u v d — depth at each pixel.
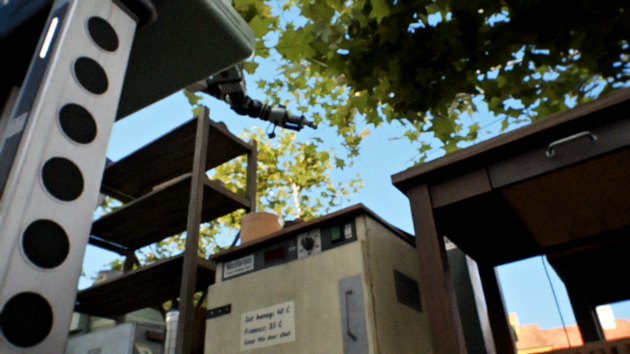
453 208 1.412
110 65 0.762
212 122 1.998
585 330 1.518
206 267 1.686
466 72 3.135
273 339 1.274
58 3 0.772
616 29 2.838
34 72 0.679
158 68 1.088
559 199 1.207
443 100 3.138
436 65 2.953
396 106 3.182
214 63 1.085
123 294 2.016
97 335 1.837
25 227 0.553
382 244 1.343
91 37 0.741
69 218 0.613
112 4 0.808
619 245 1.559
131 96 1.166
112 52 0.773
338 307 1.197
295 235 1.420
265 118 1.531
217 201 2.030
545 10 2.574
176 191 1.935
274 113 1.514
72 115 0.664
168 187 1.903
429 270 1.130
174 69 1.094
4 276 0.515
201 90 1.695
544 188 1.148
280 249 1.427
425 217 1.195
